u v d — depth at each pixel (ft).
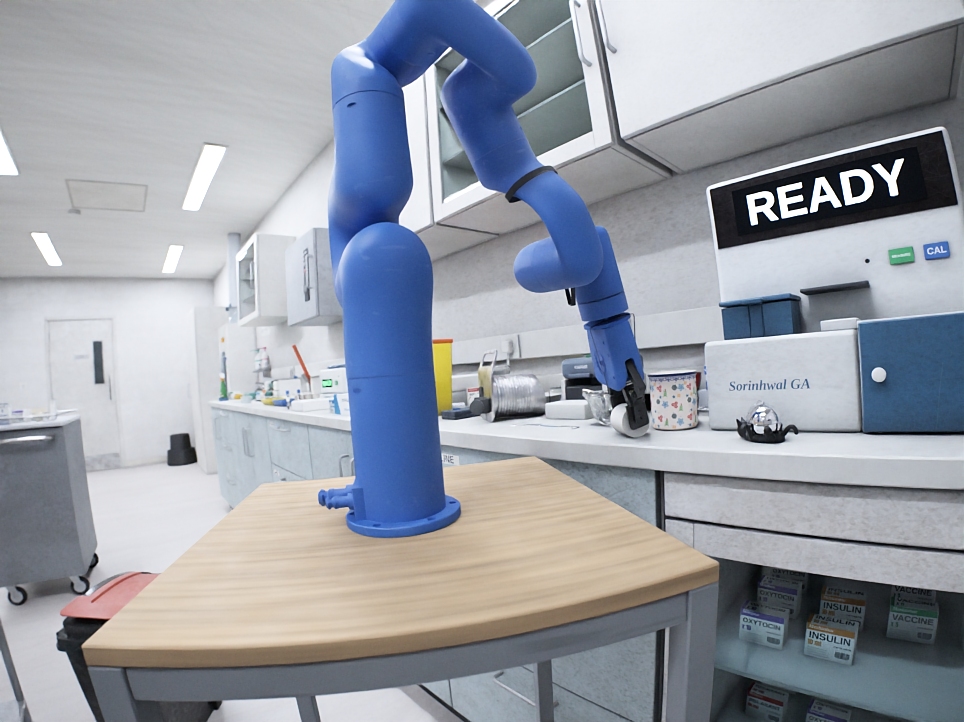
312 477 5.517
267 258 10.426
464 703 3.380
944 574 1.173
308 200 10.361
